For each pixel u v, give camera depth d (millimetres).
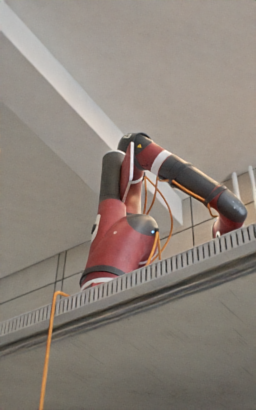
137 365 1481
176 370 1500
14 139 3560
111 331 1353
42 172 3769
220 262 1112
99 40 3033
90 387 1587
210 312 1285
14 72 2910
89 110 3236
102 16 2926
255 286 1208
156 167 1826
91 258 1463
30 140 3565
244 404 1666
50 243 4316
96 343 1397
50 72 3004
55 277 4241
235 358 1448
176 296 1179
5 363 1492
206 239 3577
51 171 3761
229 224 1774
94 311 1266
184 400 1645
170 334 1359
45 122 3154
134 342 1390
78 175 3453
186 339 1376
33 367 1504
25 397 1653
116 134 3429
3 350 1371
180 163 1808
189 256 1138
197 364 1473
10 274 4618
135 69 3168
